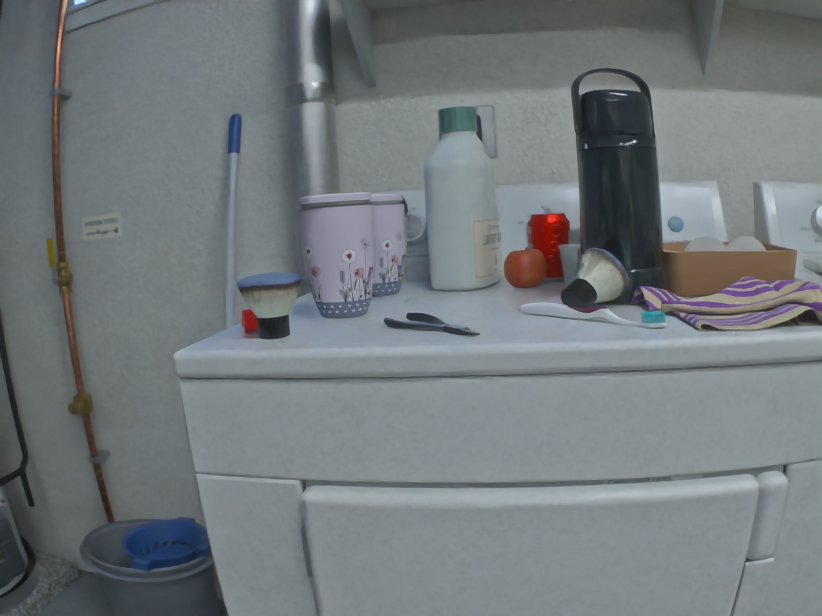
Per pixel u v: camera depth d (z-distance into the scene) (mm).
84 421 1517
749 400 534
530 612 587
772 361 521
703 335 539
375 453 605
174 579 1317
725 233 1069
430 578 597
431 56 1272
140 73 1387
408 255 1167
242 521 648
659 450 557
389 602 611
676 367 540
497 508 572
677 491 543
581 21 1203
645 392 550
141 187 1439
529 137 1271
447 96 1283
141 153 1423
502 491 583
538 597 582
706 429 546
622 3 1178
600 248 731
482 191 938
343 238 728
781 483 522
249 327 694
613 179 706
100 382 1560
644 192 705
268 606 666
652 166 707
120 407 1562
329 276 738
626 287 691
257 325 664
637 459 563
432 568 595
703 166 1216
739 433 541
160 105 1393
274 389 611
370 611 617
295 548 642
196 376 621
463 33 1251
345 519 600
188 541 1514
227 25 1331
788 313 541
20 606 1357
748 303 632
